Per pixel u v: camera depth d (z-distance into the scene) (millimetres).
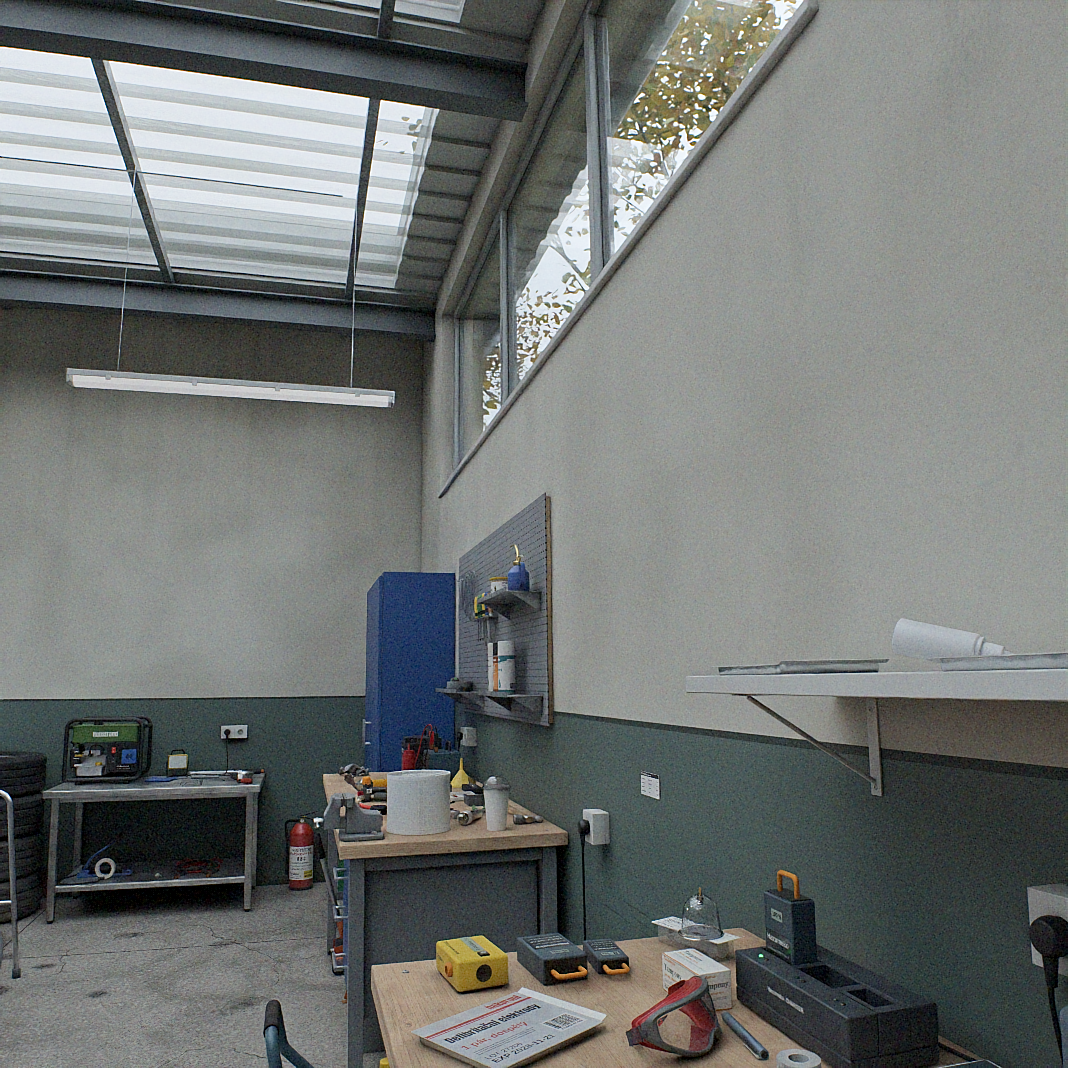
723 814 1699
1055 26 964
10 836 3873
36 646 5461
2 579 5468
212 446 5968
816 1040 1040
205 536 5860
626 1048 1086
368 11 3329
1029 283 1001
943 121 1146
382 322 5821
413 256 5347
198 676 5704
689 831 1844
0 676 5375
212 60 3176
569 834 2657
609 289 2454
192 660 5710
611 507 2384
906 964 1167
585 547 2594
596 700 2455
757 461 1616
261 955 4161
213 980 3802
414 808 2641
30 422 5664
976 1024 1037
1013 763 1004
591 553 2538
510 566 3430
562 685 2778
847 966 1160
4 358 5680
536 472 3175
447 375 5577
